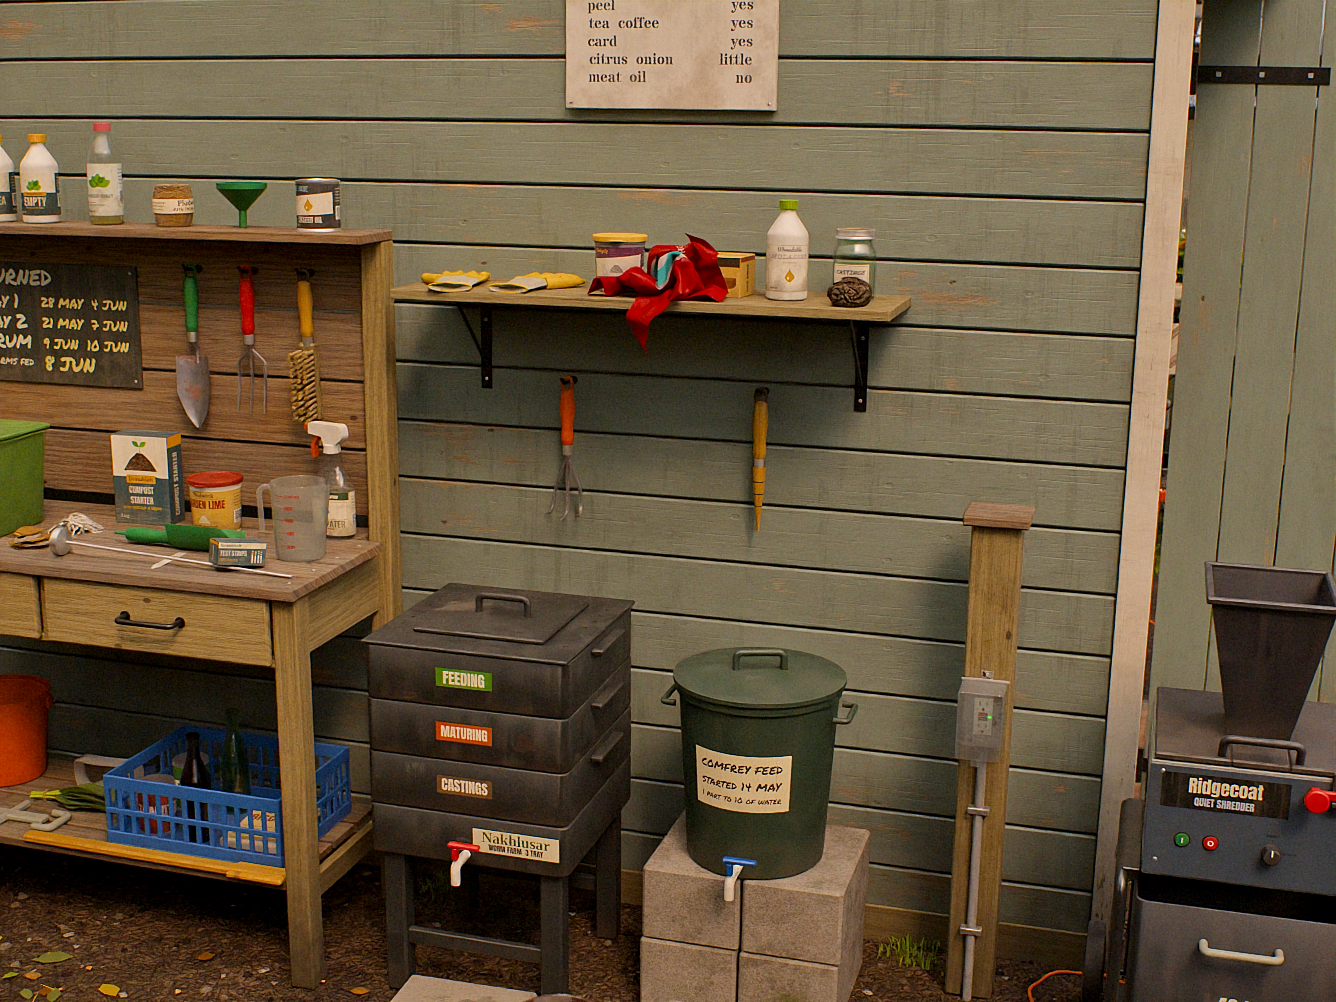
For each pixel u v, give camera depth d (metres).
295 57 3.431
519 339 3.408
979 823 3.137
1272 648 2.656
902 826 3.405
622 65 3.203
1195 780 2.661
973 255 3.112
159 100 3.522
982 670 3.087
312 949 3.217
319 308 3.380
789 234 3.014
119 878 3.694
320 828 3.398
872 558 3.298
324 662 3.711
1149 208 2.992
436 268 3.426
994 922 3.192
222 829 3.273
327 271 3.357
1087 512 3.157
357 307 3.356
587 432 3.423
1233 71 3.554
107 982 3.251
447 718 3.053
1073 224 3.048
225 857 3.286
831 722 3.056
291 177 3.476
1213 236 3.645
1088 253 3.052
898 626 3.313
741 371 3.290
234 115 3.479
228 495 3.384
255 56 3.439
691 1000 3.155
